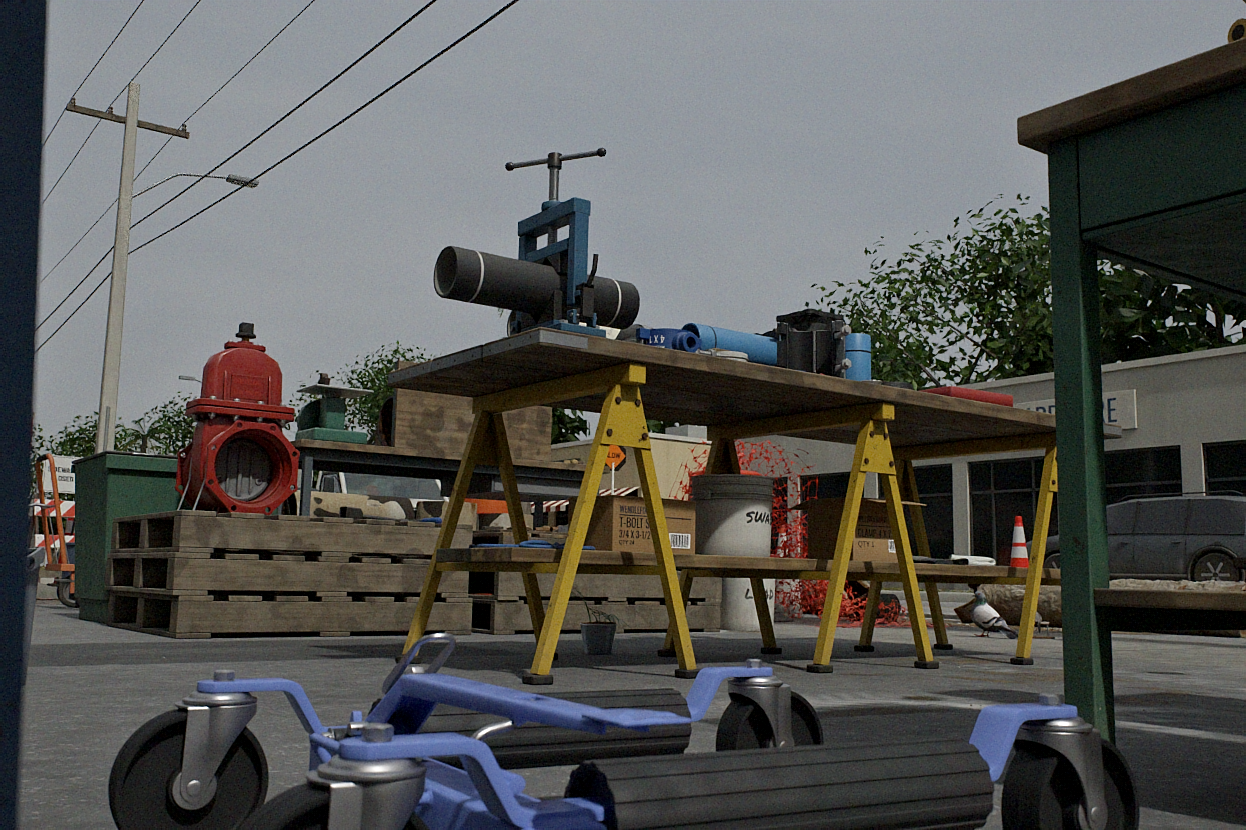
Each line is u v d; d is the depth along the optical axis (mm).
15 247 311
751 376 3002
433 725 1050
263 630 4204
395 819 632
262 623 4205
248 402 4806
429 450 5886
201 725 959
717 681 1230
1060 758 915
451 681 840
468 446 3312
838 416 3444
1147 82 1317
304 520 4335
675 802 718
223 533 4155
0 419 292
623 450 16671
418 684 859
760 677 1255
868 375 4175
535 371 2956
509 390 3234
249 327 4883
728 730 1246
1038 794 902
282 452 4762
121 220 21686
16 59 332
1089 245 1407
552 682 2611
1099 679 1329
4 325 301
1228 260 1469
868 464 3309
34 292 309
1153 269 1517
